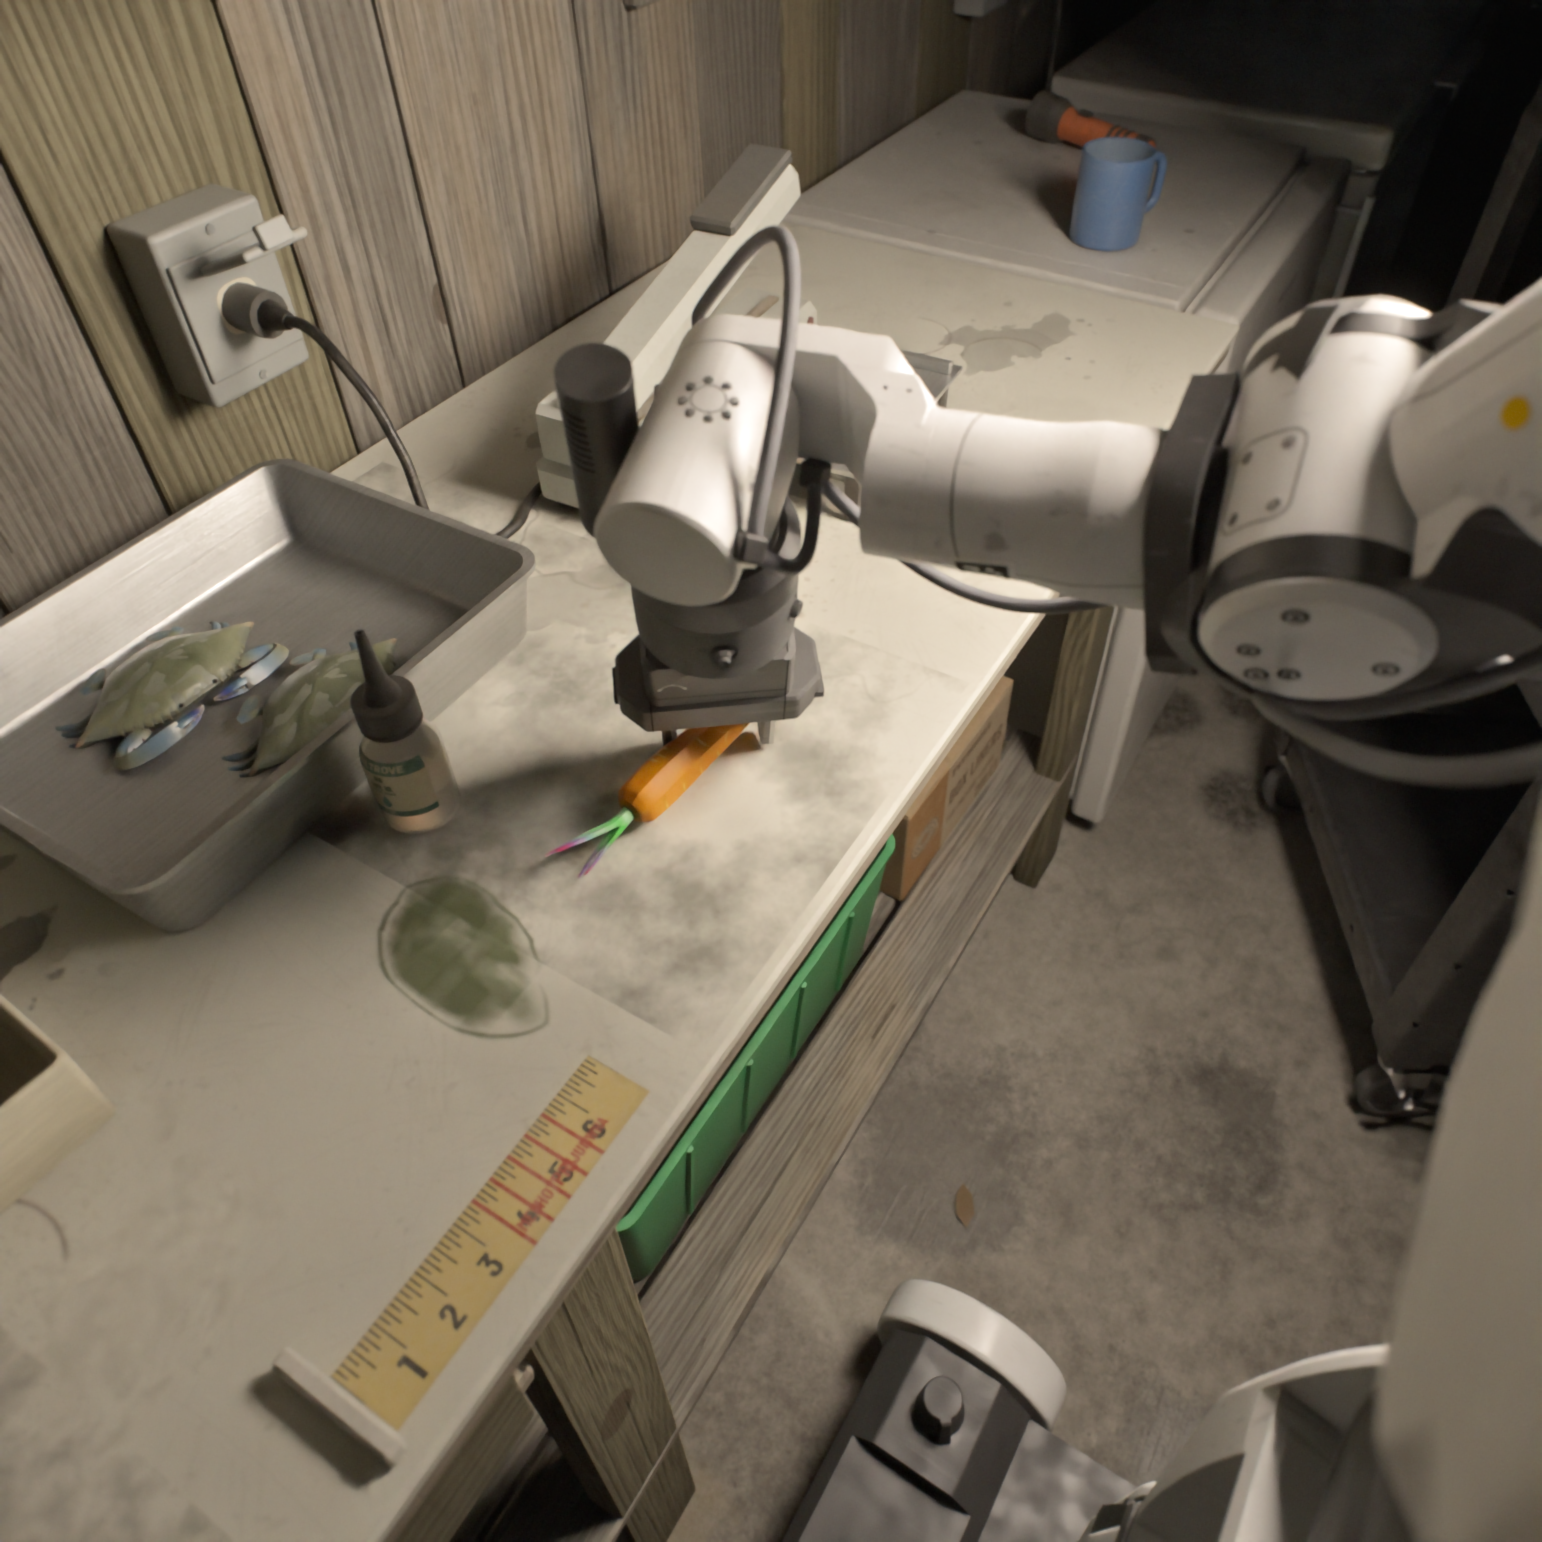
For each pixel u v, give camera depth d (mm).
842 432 525
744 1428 1238
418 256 1008
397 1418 475
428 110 962
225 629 801
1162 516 428
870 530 474
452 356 1085
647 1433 947
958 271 1248
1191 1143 1455
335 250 934
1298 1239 1370
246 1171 550
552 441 882
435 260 1029
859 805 709
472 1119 567
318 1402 468
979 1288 1336
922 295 1208
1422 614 374
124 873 675
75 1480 461
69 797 718
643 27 1144
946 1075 1526
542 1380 701
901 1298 1179
